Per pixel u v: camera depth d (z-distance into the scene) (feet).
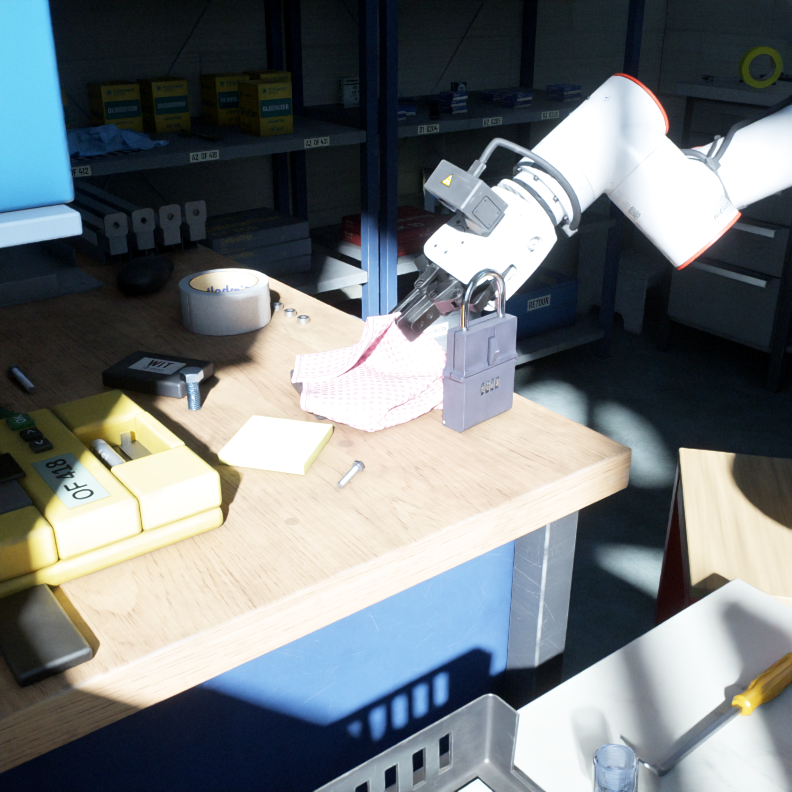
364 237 8.365
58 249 4.375
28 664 1.792
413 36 9.873
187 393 2.885
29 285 3.818
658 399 10.047
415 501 2.413
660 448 9.020
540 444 2.703
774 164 3.043
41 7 1.452
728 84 9.861
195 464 2.263
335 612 2.156
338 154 9.805
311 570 2.136
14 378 3.128
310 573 2.125
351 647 2.539
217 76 8.020
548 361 11.009
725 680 2.562
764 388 10.318
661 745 2.346
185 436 2.744
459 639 2.825
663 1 12.016
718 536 3.440
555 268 12.485
